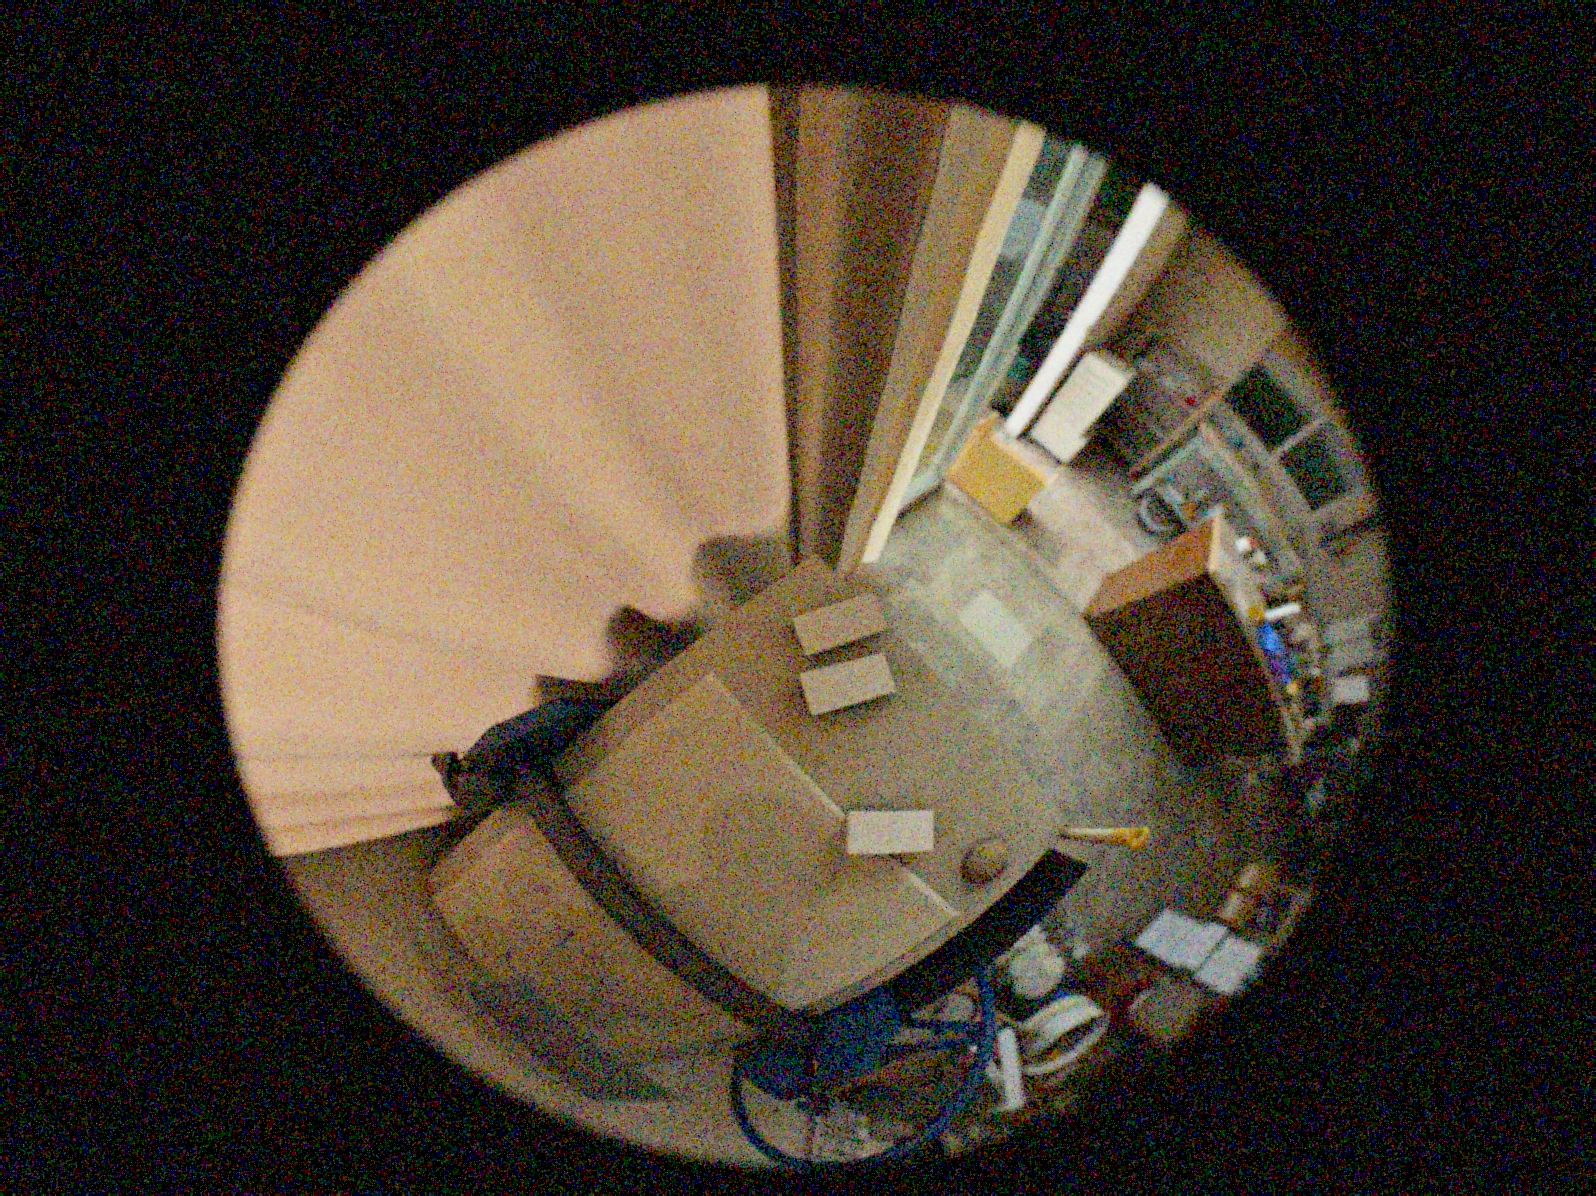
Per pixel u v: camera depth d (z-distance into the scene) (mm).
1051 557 1548
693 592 608
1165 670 1051
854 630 465
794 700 467
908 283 244
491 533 273
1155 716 1273
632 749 439
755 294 190
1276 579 874
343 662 154
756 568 803
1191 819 1052
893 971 329
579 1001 263
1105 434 1745
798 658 484
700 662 481
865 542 1060
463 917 292
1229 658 691
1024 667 1372
